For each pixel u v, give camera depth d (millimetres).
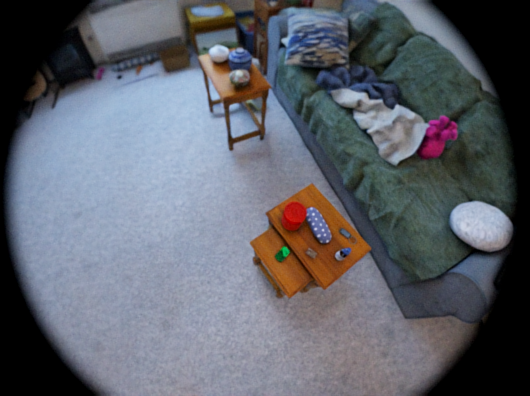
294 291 848
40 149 1620
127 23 1848
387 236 1076
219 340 1100
